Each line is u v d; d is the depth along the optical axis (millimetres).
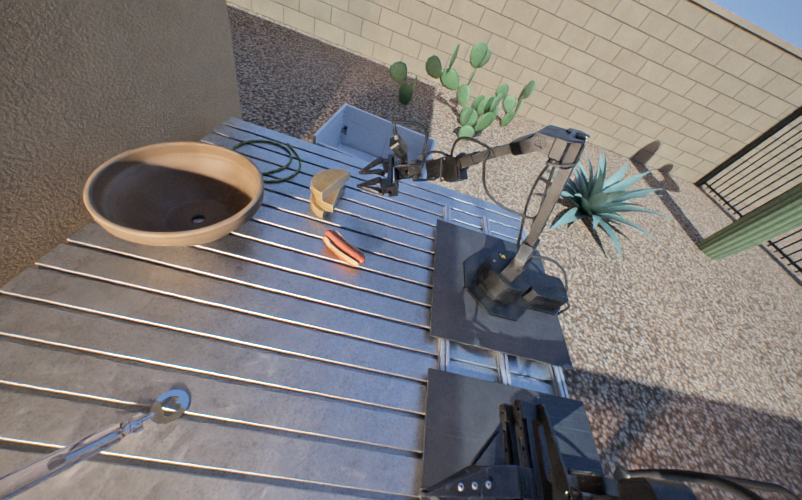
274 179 811
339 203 829
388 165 771
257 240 669
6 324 433
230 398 458
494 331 674
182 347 483
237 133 892
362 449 469
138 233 466
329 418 482
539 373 667
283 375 502
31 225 568
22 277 477
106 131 658
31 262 587
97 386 419
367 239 772
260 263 635
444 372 571
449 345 621
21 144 514
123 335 469
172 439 408
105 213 499
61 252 520
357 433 481
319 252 696
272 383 490
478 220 989
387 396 533
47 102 533
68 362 427
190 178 661
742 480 341
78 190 636
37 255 594
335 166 937
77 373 422
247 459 418
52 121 550
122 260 544
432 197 993
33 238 578
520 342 677
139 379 439
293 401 482
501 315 702
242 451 422
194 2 791
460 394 553
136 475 376
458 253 812
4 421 371
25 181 536
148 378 443
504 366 629
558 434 561
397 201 919
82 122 603
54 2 500
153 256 566
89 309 477
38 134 534
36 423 378
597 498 214
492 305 714
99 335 459
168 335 488
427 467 459
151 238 475
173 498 373
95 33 577
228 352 499
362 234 791
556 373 659
